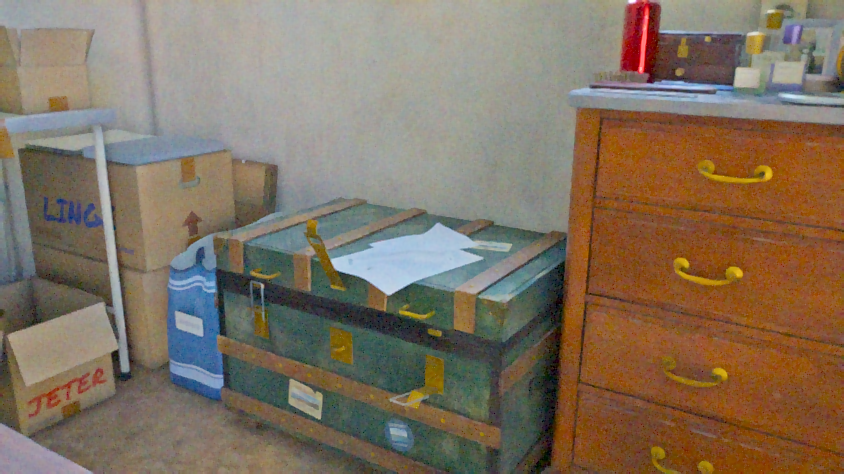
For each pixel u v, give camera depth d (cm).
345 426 156.3
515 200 189.5
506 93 183.6
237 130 239.7
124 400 188.0
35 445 35.0
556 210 183.7
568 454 141.6
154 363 204.8
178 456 163.8
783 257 111.7
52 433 172.4
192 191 206.1
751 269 114.7
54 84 169.3
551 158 181.1
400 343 142.1
